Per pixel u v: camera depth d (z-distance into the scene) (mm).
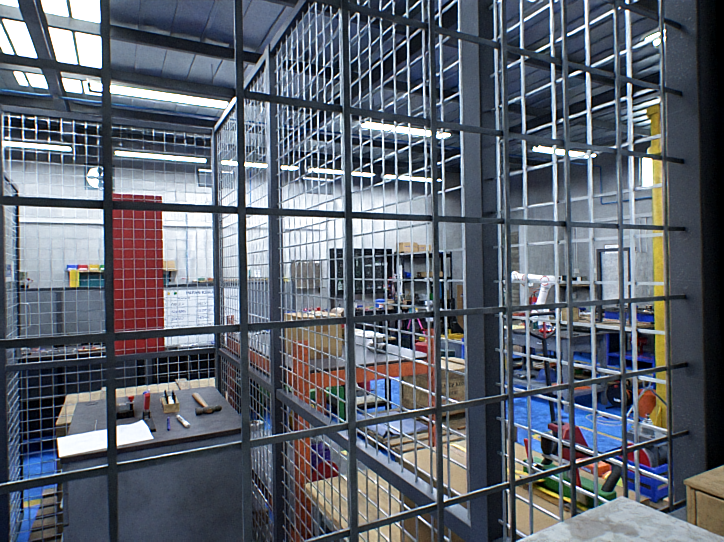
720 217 360
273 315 1627
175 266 7694
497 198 691
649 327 5465
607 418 4823
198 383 3307
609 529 162
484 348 696
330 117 5475
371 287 9304
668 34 364
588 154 558
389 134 7274
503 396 272
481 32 699
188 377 4684
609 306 8222
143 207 188
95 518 1570
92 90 4336
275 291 1631
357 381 1667
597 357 8110
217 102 4681
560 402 600
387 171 9523
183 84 195
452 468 998
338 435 1172
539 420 4815
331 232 8952
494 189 707
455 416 4524
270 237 1641
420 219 248
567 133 297
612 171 8136
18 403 2998
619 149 319
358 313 8356
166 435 1719
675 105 360
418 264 9837
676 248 361
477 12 698
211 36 4217
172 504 1678
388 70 4354
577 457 3325
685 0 353
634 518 168
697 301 348
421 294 9722
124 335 184
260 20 3965
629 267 5451
